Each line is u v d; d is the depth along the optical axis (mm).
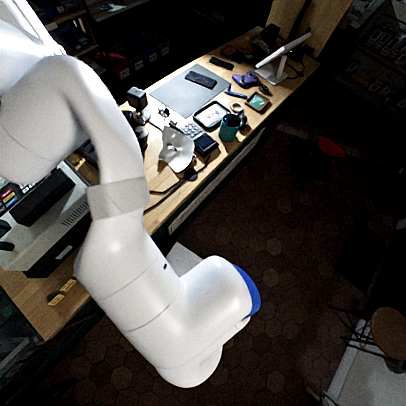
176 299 190
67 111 145
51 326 578
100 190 147
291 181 1960
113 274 164
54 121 147
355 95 2472
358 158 2185
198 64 1043
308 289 1623
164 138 790
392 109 2165
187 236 1681
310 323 1526
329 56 1819
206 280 209
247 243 1709
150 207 740
